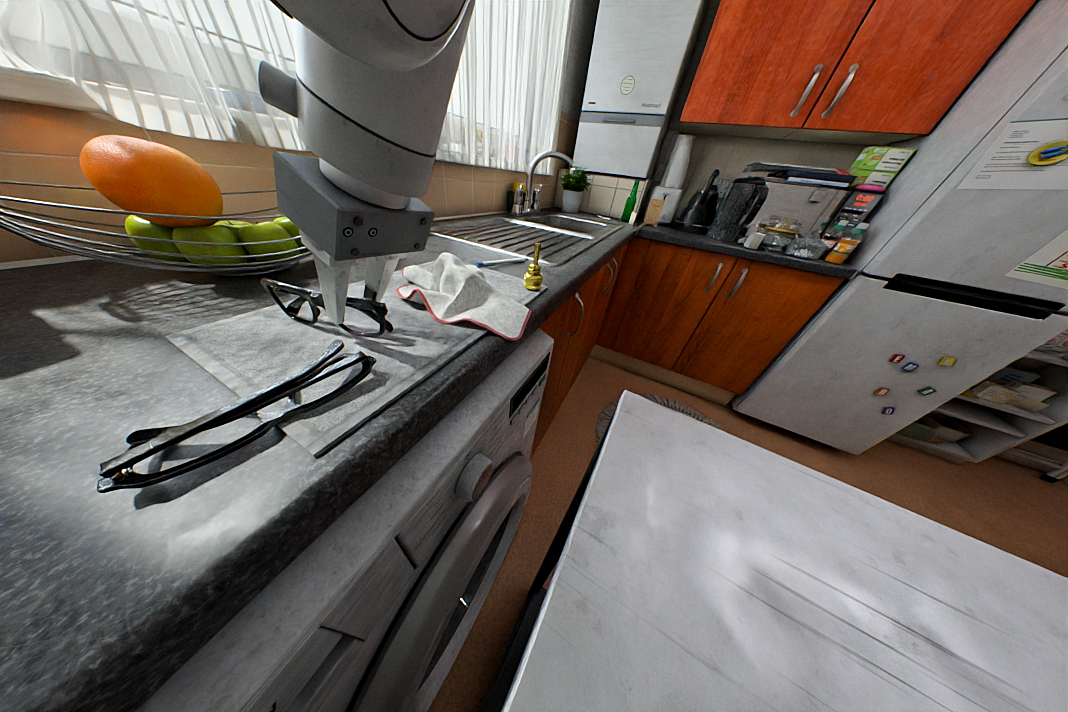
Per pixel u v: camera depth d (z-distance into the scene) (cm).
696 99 114.6
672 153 133.8
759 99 106.6
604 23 114.6
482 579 58.6
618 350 168.3
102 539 12.2
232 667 13.9
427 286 36.9
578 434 129.5
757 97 106.6
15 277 29.6
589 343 139.7
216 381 20.7
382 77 12.3
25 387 18.3
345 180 15.9
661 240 124.3
